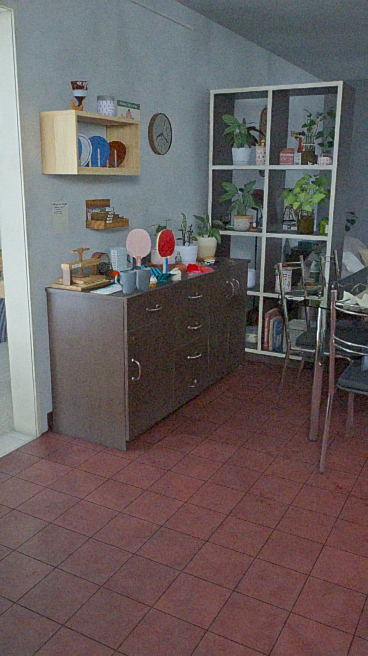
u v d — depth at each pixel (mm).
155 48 3594
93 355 2874
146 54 3517
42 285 2962
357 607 1865
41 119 2786
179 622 1795
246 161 4130
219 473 2702
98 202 3274
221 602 1881
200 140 4267
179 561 2080
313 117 6590
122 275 2752
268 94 3853
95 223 3170
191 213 4288
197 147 4240
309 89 3805
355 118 6749
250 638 1735
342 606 1868
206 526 2290
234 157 4136
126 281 2753
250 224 4157
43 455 2861
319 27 4359
